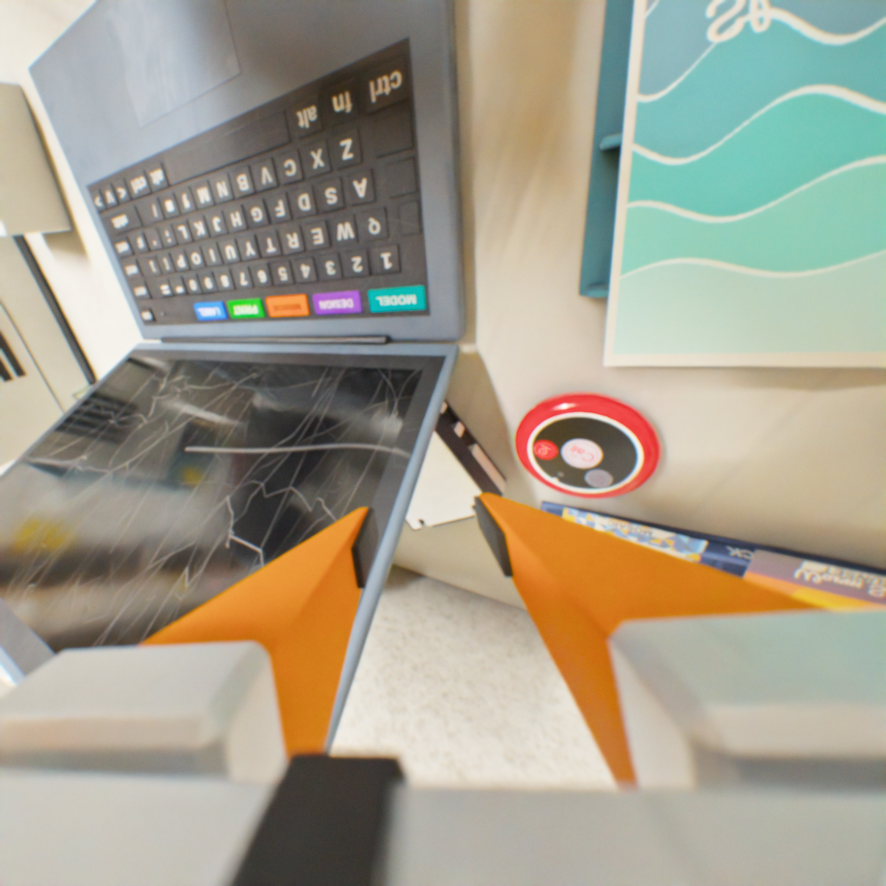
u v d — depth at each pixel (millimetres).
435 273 199
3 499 262
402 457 167
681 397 183
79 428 293
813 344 141
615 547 55
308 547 80
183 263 292
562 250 181
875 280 126
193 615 54
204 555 169
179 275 304
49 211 360
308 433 198
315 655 52
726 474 189
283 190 222
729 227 138
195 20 202
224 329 306
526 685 259
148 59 227
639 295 160
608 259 170
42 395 463
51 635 168
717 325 152
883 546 170
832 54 111
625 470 194
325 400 212
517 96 163
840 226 125
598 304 183
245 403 237
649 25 126
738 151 129
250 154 220
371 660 292
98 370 503
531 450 216
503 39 158
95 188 307
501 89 165
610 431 189
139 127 255
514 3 151
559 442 206
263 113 206
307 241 229
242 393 246
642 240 152
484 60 164
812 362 143
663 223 146
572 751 225
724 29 119
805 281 135
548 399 205
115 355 459
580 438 199
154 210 282
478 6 157
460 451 234
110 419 285
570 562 52
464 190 190
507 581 299
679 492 204
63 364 480
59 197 364
